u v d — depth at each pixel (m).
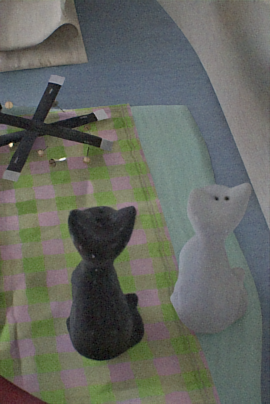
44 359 0.595
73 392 0.577
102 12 0.888
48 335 0.609
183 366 0.592
